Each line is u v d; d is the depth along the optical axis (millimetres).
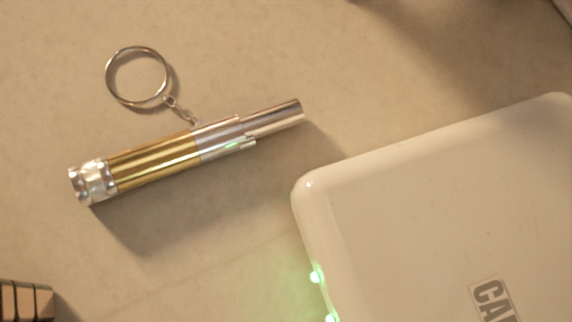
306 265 209
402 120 229
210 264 204
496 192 194
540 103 208
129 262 200
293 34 232
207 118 218
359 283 180
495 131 201
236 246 207
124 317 195
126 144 211
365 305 178
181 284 201
